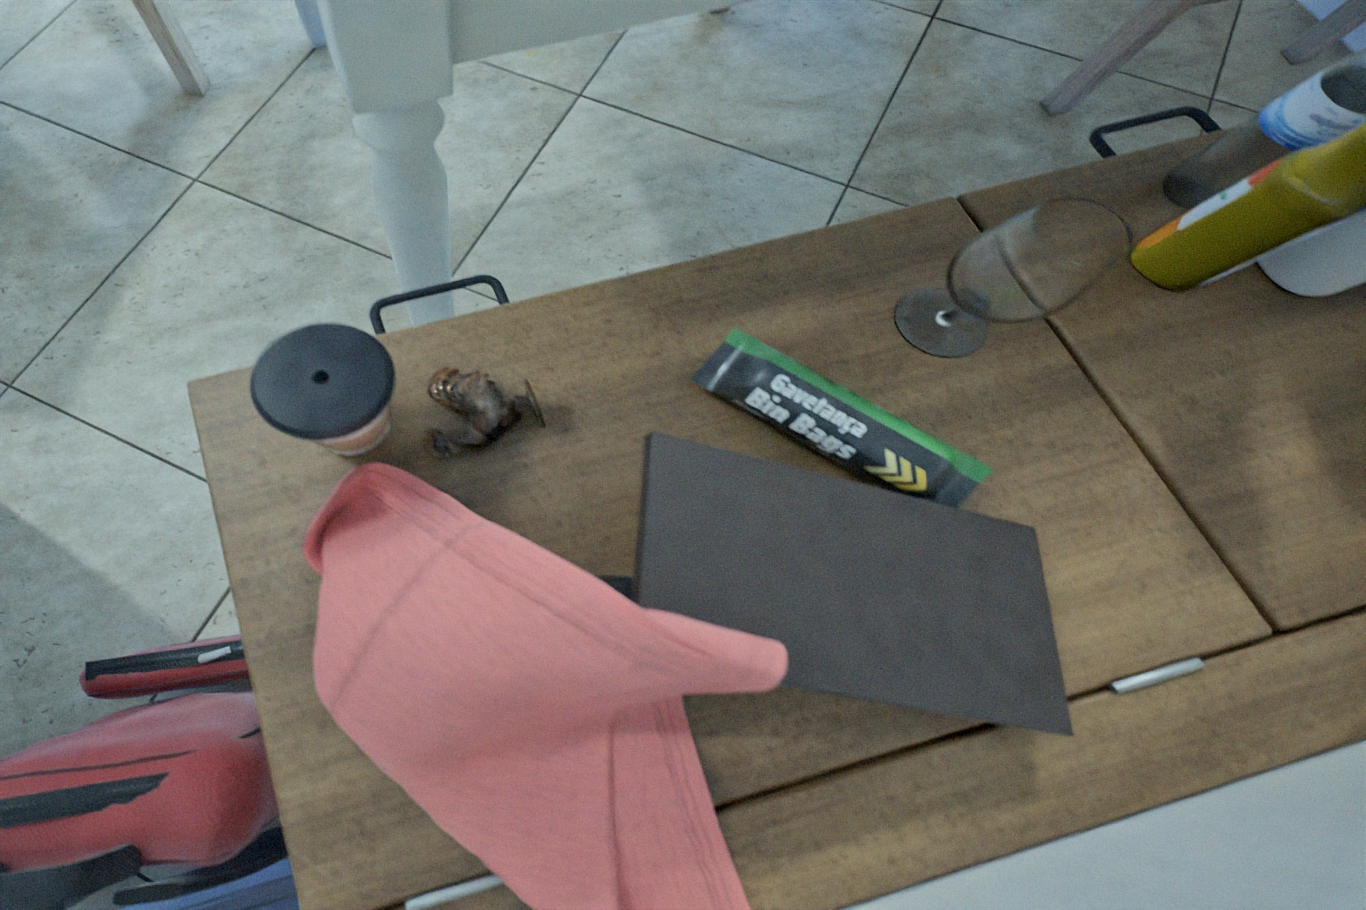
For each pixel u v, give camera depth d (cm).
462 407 51.5
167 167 118.0
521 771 42.9
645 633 34.7
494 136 119.0
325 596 42.4
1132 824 42.0
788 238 57.8
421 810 43.3
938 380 53.0
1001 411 52.0
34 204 115.6
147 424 101.2
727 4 46.9
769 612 39.1
